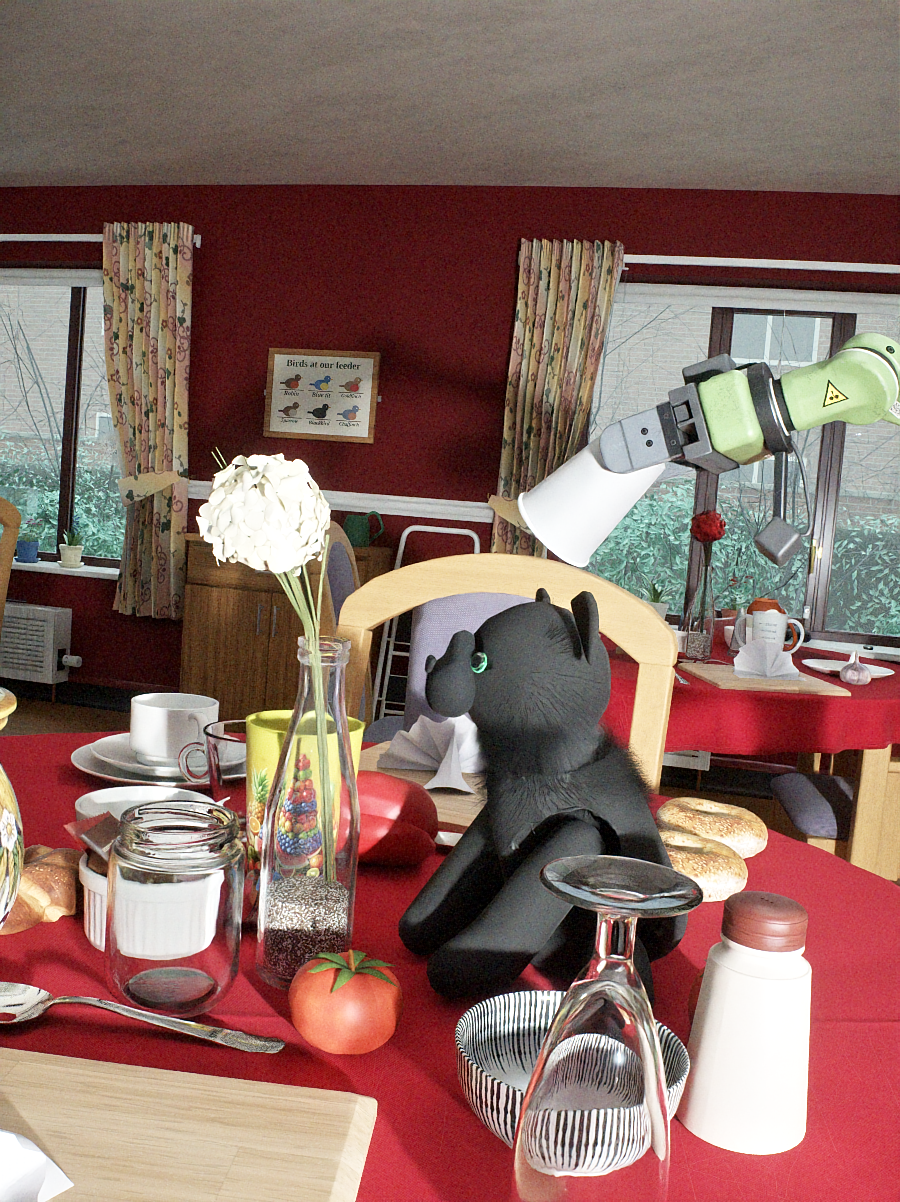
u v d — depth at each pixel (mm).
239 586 4439
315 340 4629
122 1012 545
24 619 4904
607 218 4306
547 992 536
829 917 800
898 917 808
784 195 4140
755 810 4090
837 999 655
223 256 4704
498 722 623
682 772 4378
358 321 4578
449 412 4512
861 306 4253
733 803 4171
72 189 4858
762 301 4342
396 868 837
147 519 4745
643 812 649
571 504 832
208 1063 525
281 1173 423
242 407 4729
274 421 4687
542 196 4361
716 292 4342
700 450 769
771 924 482
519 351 4324
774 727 1901
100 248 4843
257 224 4657
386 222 4521
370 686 2906
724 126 3522
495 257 4423
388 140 3948
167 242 4621
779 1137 482
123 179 4703
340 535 2748
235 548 551
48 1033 538
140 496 4685
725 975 490
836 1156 483
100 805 787
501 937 613
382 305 4549
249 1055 536
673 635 1336
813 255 4130
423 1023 586
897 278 4063
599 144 3806
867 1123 513
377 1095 509
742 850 920
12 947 634
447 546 4552
